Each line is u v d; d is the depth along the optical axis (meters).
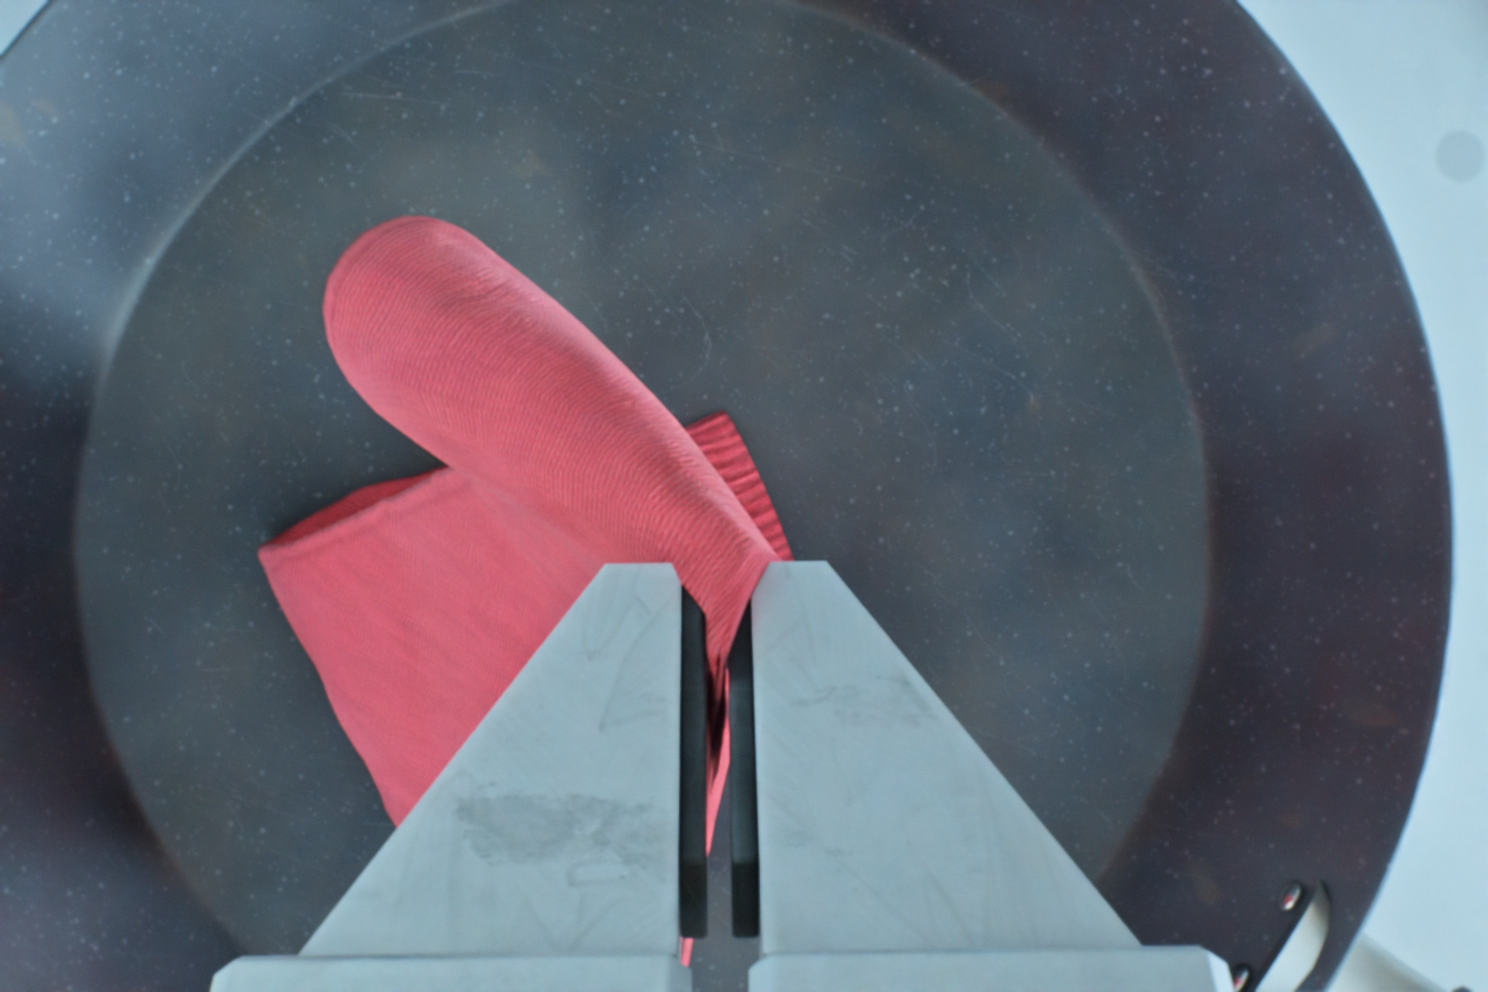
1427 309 0.335
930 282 0.315
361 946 0.123
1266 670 0.306
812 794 0.133
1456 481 0.335
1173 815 0.312
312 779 0.304
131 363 0.303
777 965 0.119
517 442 0.171
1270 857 0.295
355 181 0.306
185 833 0.302
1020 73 0.309
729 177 0.312
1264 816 0.299
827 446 0.313
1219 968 0.120
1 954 0.269
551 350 0.177
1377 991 0.281
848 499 0.313
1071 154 0.314
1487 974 0.335
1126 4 0.289
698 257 0.311
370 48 0.306
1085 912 0.125
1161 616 0.317
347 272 0.189
